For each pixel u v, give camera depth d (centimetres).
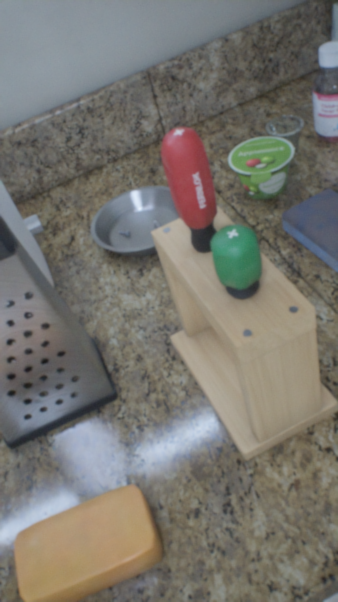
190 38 81.0
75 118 79.0
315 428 48.9
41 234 77.0
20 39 72.2
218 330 41.6
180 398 54.1
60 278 69.9
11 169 79.7
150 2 75.9
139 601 42.6
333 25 84.7
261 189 69.2
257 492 46.2
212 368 53.9
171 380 55.7
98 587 43.1
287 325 39.3
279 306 40.2
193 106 85.3
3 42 71.6
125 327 61.9
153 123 84.3
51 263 72.2
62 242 74.7
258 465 47.8
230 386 52.0
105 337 61.5
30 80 75.6
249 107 87.4
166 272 51.3
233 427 49.1
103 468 50.8
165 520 46.3
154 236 48.6
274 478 46.7
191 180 40.2
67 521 44.9
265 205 70.7
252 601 40.9
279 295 40.9
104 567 41.8
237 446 48.8
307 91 86.8
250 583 41.7
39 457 53.1
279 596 40.7
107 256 70.7
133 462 50.6
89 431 53.8
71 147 81.3
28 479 51.7
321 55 69.7
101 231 72.0
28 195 83.0
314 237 61.2
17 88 75.6
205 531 45.0
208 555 43.7
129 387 56.3
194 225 43.3
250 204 71.4
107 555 42.4
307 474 46.3
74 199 80.9
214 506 46.2
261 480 46.8
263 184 68.5
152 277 66.3
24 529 45.3
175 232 48.3
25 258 46.3
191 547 44.4
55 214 79.4
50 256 73.3
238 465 48.2
